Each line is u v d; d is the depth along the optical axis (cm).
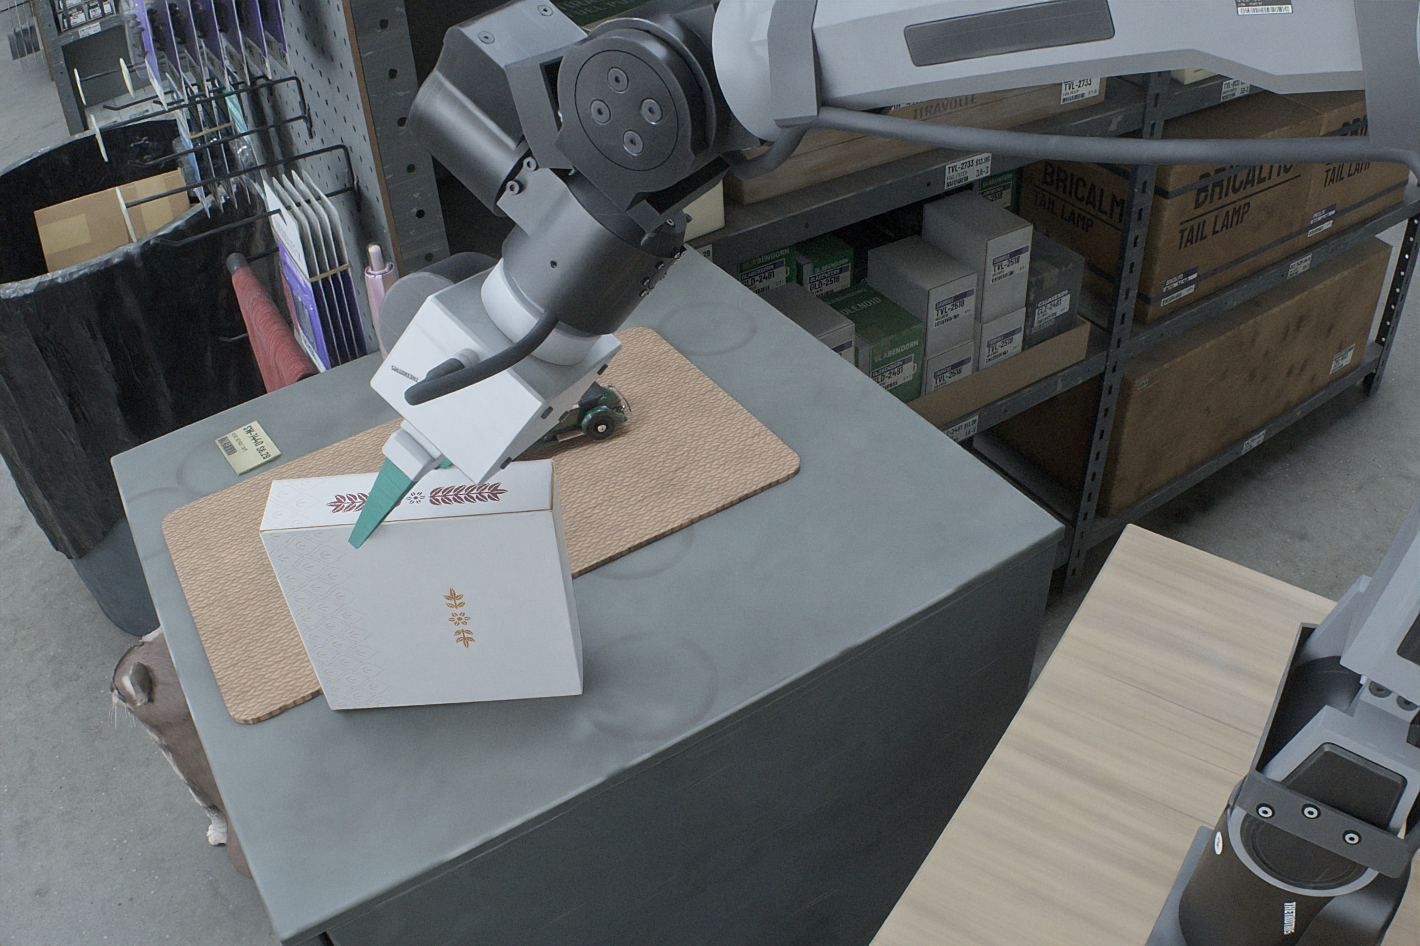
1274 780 37.2
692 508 73.1
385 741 60.6
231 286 151.3
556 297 44.7
